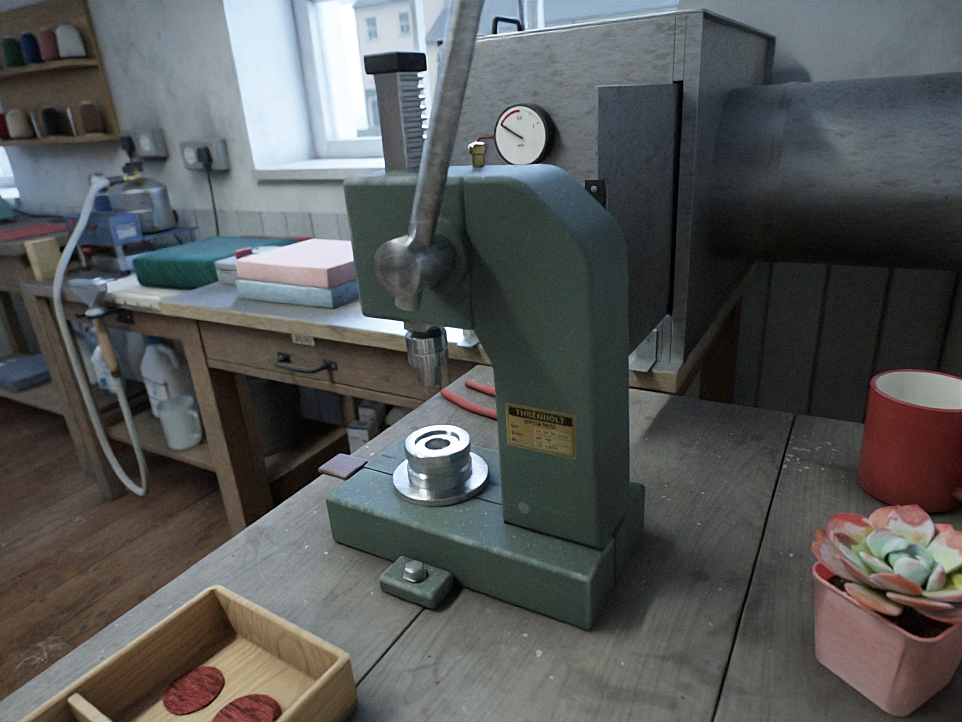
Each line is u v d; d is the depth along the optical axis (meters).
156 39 2.030
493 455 0.564
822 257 0.934
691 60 0.728
